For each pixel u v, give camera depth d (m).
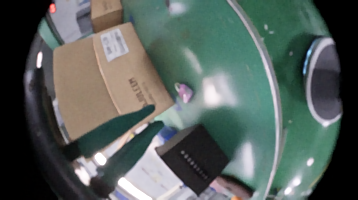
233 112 0.125
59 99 0.088
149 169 2.690
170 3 0.104
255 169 0.129
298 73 0.370
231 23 0.070
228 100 0.123
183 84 0.179
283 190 0.553
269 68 0.067
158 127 0.083
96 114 0.153
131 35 0.228
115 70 0.201
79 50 0.138
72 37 1.632
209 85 0.138
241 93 0.102
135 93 0.218
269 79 0.068
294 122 0.496
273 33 0.413
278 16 0.297
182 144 0.178
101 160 0.348
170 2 0.102
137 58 0.231
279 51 0.445
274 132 0.081
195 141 0.188
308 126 0.343
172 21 0.123
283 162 0.645
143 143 0.064
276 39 0.418
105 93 0.181
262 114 0.089
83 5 1.016
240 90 0.102
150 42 0.206
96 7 0.170
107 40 0.192
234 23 0.068
